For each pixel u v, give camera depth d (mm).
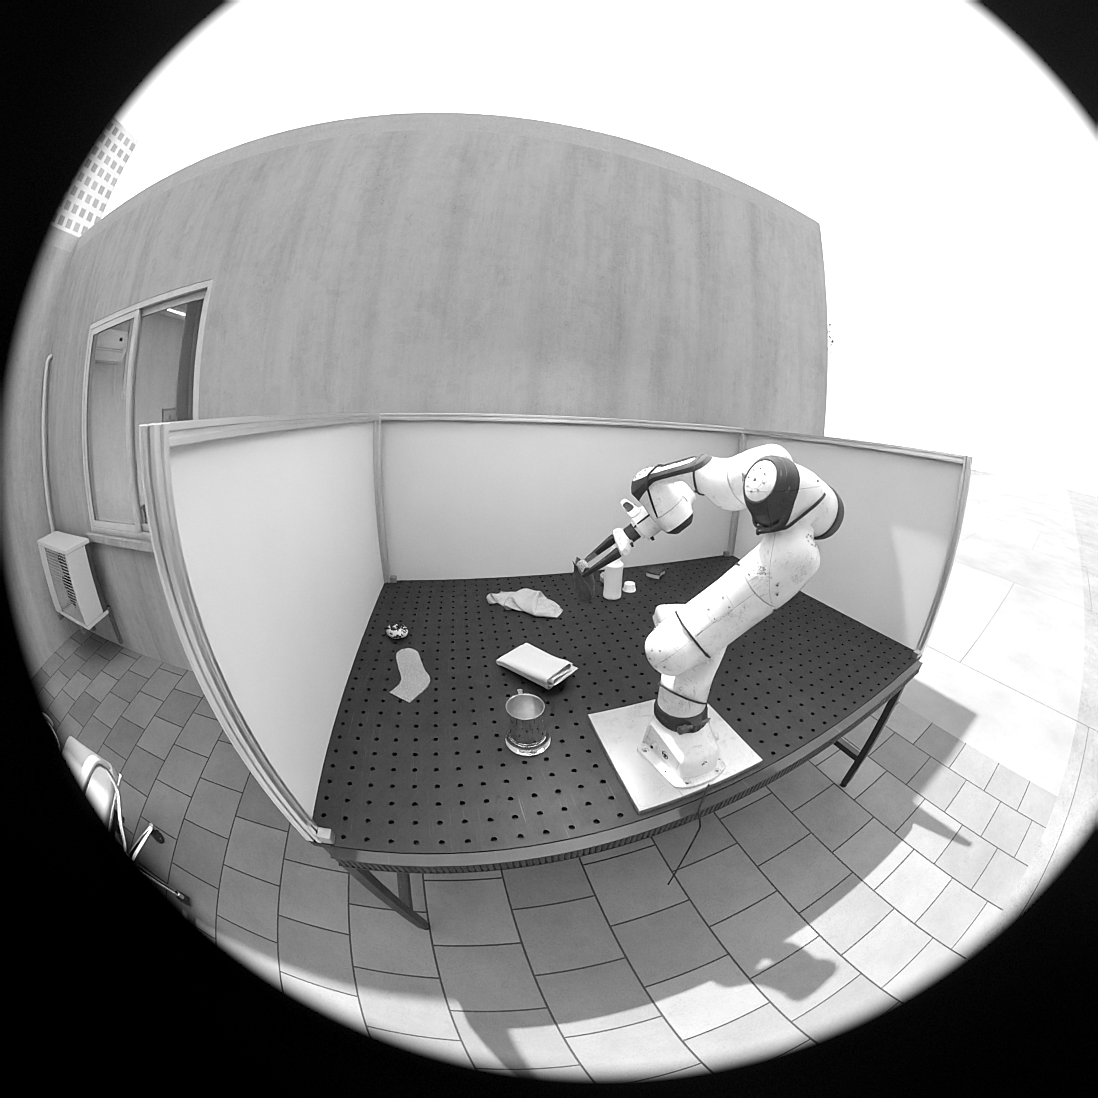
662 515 908
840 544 1417
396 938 356
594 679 1015
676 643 596
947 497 942
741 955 384
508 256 1517
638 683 1002
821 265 2160
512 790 589
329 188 1121
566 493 1741
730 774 624
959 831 505
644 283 1757
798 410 2242
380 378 1427
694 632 601
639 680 1017
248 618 404
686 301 1850
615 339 1759
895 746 1224
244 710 313
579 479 1752
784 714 822
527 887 733
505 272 1528
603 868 849
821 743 688
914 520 1075
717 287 1899
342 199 1167
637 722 816
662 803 560
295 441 652
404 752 629
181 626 222
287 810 286
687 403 1947
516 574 1719
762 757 679
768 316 2049
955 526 887
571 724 819
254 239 1025
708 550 2094
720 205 1821
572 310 1664
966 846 397
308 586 683
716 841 948
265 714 369
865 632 1188
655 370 1855
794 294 2100
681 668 590
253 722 325
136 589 918
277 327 1193
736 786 603
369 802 463
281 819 637
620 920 609
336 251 1227
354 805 436
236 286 1047
